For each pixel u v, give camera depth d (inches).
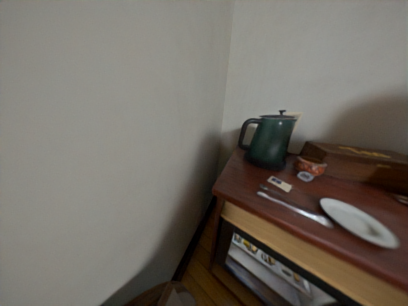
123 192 7.76
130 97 6.79
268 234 11.46
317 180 12.45
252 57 19.57
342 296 8.65
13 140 3.72
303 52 15.94
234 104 24.53
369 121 14.85
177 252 19.65
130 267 9.98
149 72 7.55
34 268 4.78
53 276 5.39
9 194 3.87
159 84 8.49
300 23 15.13
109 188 6.85
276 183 11.51
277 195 10.11
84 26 4.56
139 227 9.90
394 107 13.40
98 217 6.65
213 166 29.69
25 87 3.71
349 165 12.13
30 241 4.52
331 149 13.65
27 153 4.02
